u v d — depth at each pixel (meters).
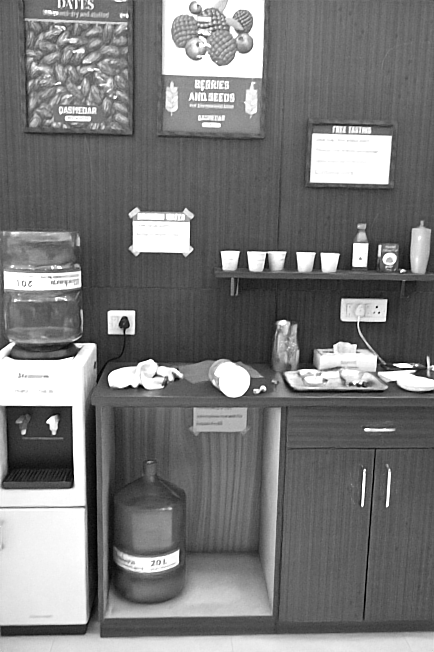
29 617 2.216
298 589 2.207
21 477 2.162
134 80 2.297
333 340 2.516
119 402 2.029
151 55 2.285
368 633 2.307
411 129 2.385
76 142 2.324
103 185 2.357
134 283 2.430
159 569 2.256
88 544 2.230
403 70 2.344
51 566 2.186
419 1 2.304
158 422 2.523
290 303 2.479
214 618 2.231
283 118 2.351
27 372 2.058
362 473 2.142
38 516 2.150
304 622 2.285
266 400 2.056
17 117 2.296
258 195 2.397
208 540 2.628
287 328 2.361
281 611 2.218
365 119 2.368
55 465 2.238
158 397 2.034
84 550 2.184
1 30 2.241
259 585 2.418
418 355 2.548
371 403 2.079
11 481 2.174
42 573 2.189
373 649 2.223
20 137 2.310
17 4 2.229
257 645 2.230
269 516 2.342
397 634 2.305
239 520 2.620
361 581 2.215
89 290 2.425
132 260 2.413
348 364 2.408
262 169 2.380
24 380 2.062
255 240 2.427
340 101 2.351
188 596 2.339
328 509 2.158
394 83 2.351
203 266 2.433
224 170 2.373
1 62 2.260
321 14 2.293
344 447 2.121
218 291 2.454
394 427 2.118
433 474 2.157
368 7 2.297
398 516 2.178
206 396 2.044
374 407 2.101
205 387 2.149
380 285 2.487
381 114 2.369
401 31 2.319
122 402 2.030
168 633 2.262
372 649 2.223
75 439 2.109
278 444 2.148
